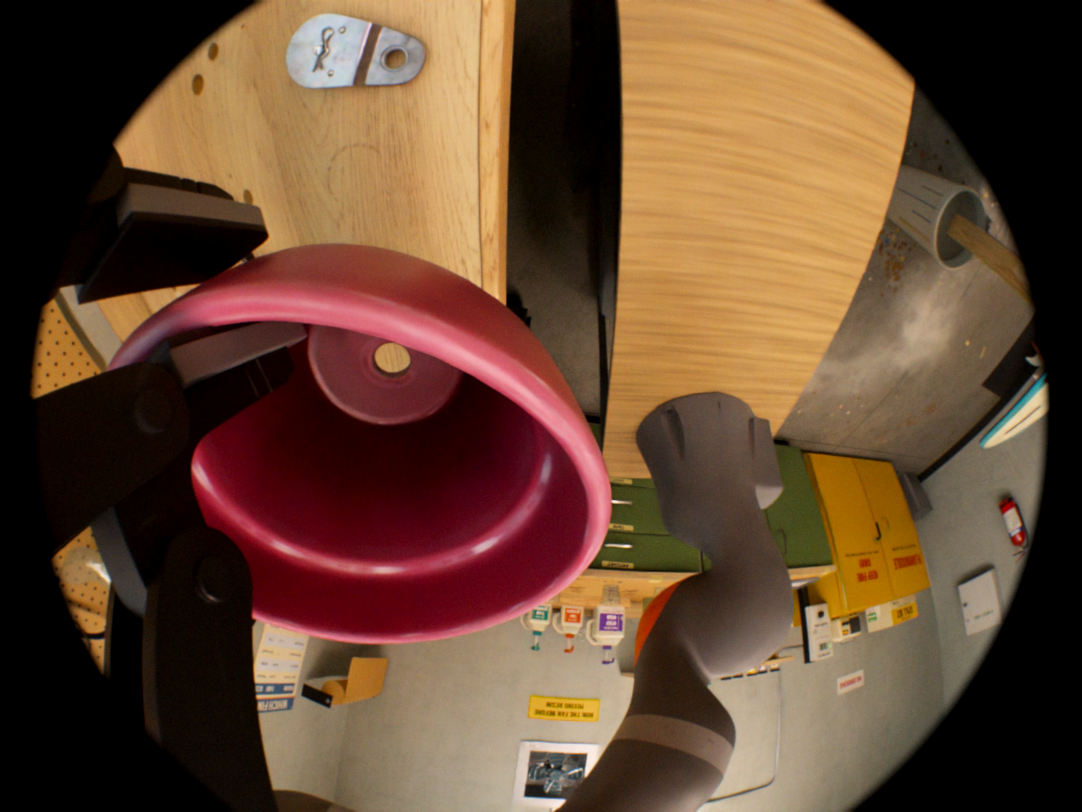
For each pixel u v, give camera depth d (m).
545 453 0.110
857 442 1.740
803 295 0.367
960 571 1.210
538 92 0.713
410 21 0.128
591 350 1.504
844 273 0.323
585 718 1.263
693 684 0.276
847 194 0.243
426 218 0.275
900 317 1.004
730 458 0.486
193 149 0.173
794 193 0.269
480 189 0.253
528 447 0.117
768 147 0.238
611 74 0.562
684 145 0.263
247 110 0.161
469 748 1.128
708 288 0.395
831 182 0.241
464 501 0.148
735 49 0.163
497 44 0.150
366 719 1.148
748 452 0.507
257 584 0.091
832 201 0.258
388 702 1.233
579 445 0.062
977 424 1.306
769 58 0.158
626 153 0.283
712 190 0.295
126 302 0.297
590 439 0.064
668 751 0.199
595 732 1.214
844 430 1.670
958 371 1.076
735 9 0.126
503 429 0.139
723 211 0.312
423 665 1.394
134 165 0.152
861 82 0.131
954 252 0.487
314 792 0.676
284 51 0.124
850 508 1.548
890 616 1.179
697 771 0.174
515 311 1.237
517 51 0.607
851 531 1.447
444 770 1.029
